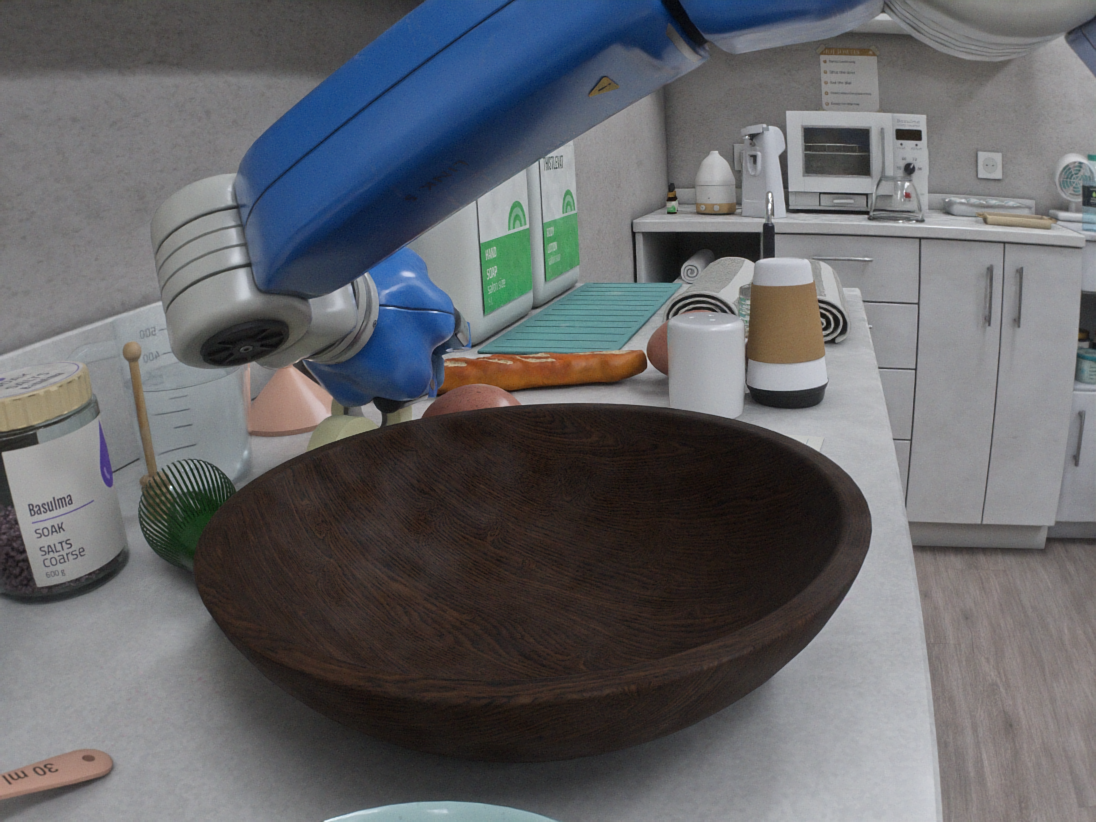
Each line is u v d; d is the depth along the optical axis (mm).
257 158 332
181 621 376
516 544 403
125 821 242
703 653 217
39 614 377
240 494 343
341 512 382
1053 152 2299
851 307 1004
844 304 855
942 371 2079
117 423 580
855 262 2074
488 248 886
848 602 367
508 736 213
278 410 651
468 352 872
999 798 1294
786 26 246
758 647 219
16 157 475
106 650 348
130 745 283
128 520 494
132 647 352
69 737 283
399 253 507
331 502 381
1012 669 1668
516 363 718
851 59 2427
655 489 407
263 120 747
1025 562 2120
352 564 365
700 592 348
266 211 329
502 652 330
